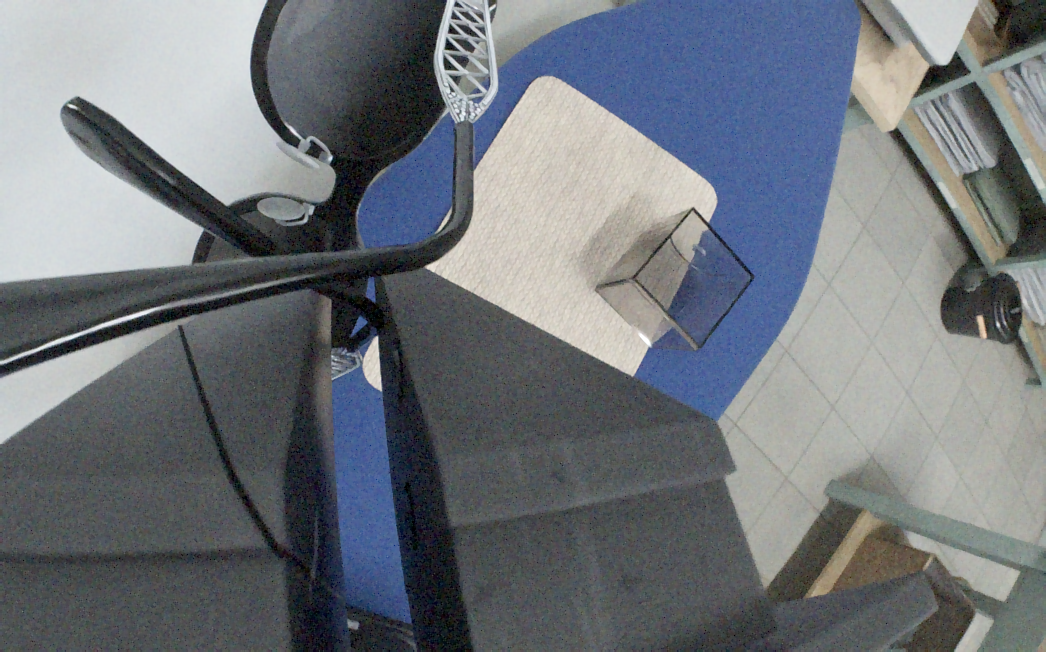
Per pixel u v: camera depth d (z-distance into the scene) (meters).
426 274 0.093
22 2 0.114
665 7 0.450
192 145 0.273
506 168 0.404
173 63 0.207
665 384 0.438
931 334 1.683
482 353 0.055
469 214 0.062
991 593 1.829
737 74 0.468
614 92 0.434
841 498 1.444
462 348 0.056
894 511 1.245
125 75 0.185
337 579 0.066
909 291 1.653
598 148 0.423
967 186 1.559
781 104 0.480
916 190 1.684
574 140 0.418
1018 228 1.566
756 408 1.464
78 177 0.202
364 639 0.353
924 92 1.363
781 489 1.485
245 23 0.230
